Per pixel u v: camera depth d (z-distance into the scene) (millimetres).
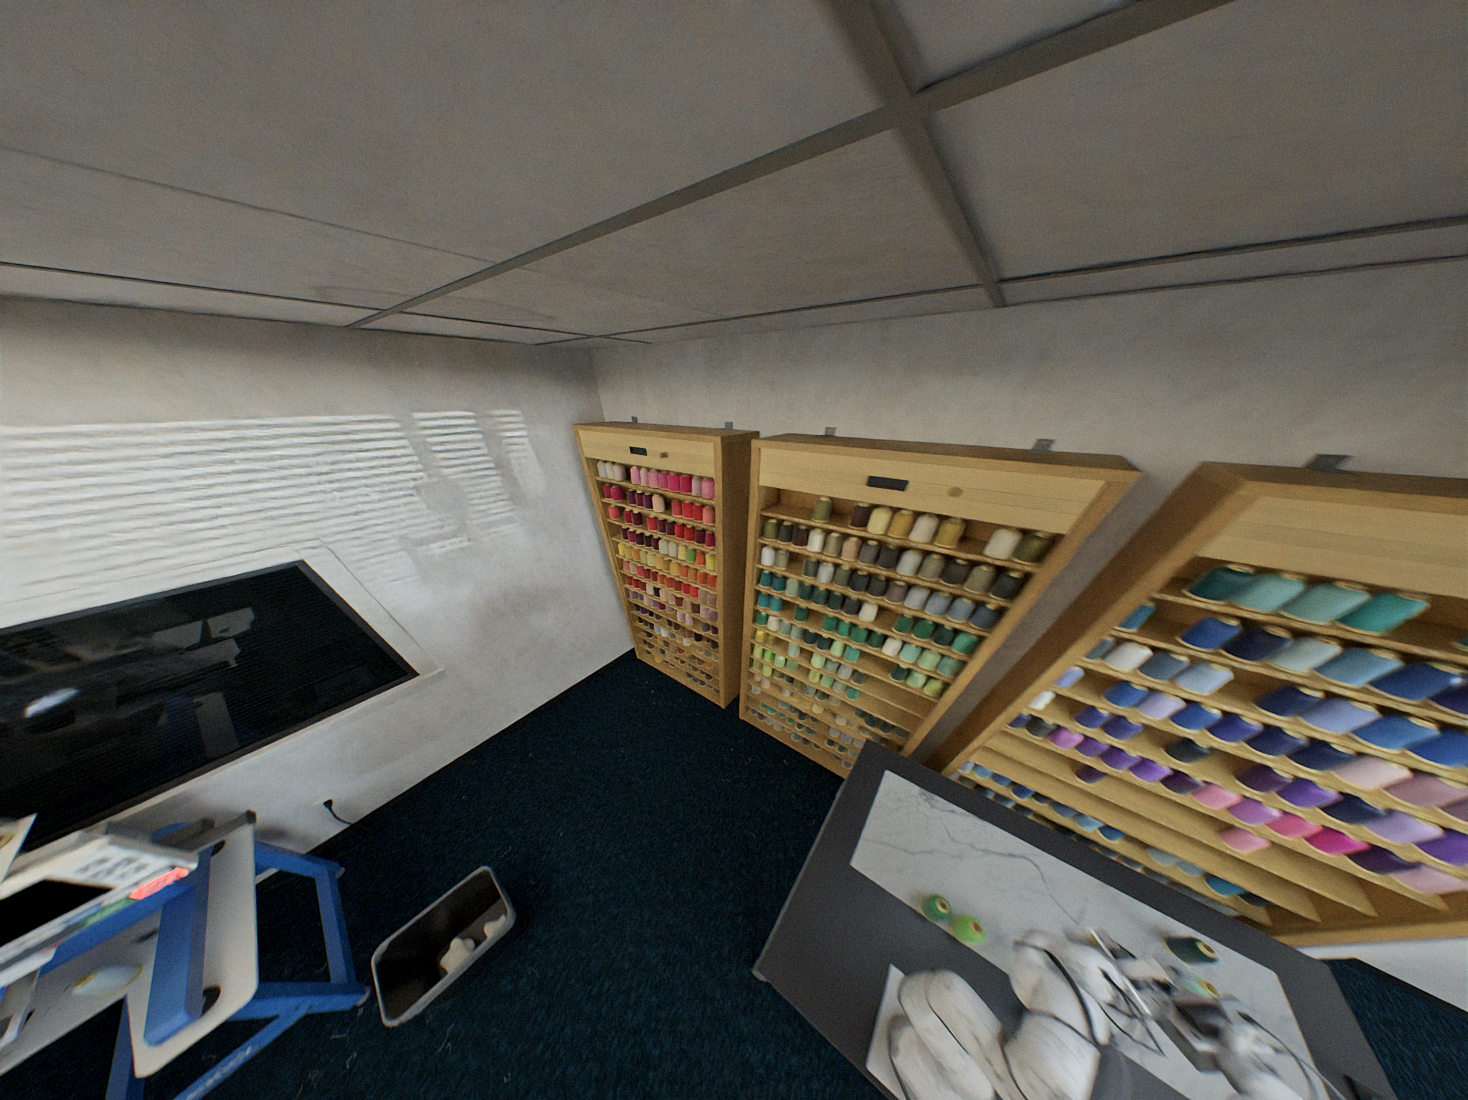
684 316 956
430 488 1447
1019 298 780
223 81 229
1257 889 1037
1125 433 840
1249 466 730
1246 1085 572
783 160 304
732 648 2128
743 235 460
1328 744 799
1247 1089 570
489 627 1902
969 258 528
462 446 1472
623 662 2896
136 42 203
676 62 216
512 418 1572
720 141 284
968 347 919
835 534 1243
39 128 270
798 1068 1159
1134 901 1045
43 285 673
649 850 1709
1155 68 224
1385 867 837
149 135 277
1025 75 222
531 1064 1166
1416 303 577
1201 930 989
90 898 670
